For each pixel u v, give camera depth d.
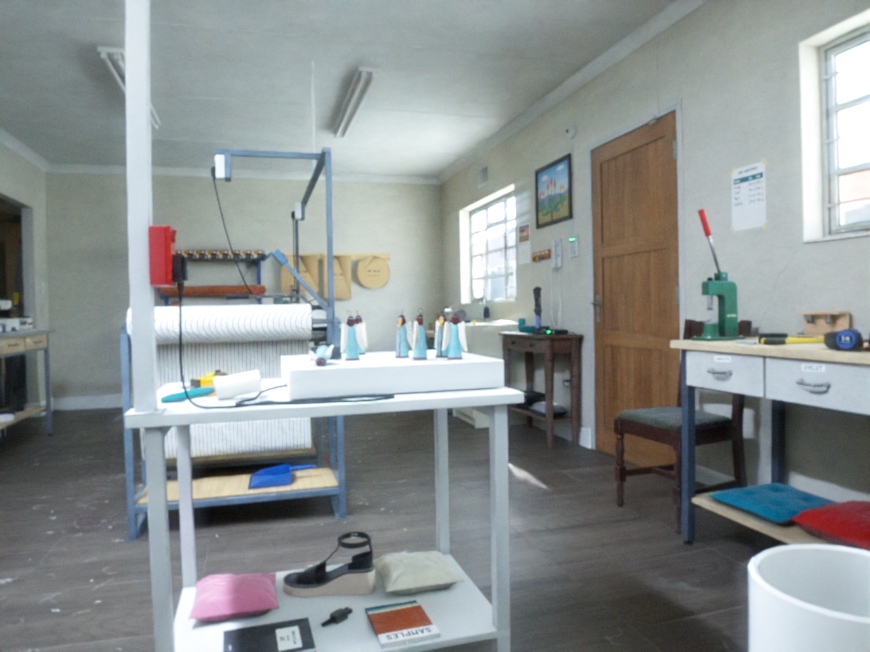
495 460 1.448
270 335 2.839
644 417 2.820
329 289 3.227
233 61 3.862
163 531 1.242
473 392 1.449
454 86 4.412
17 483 3.574
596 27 3.489
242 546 2.583
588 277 4.255
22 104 4.477
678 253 3.335
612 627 1.864
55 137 5.353
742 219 2.872
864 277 2.281
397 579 1.646
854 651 0.228
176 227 6.712
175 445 2.909
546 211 4.822
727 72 2.928
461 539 2.629
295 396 1.363
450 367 1.464
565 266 4.568
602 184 4.068
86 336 6.473
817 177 2.559
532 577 2.236
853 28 2.371
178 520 2.918
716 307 3.061
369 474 3.711
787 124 2.601
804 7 2.485
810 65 2.540
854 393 1.742
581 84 4.241
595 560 2.372
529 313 5.197
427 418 5.591
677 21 3.253
